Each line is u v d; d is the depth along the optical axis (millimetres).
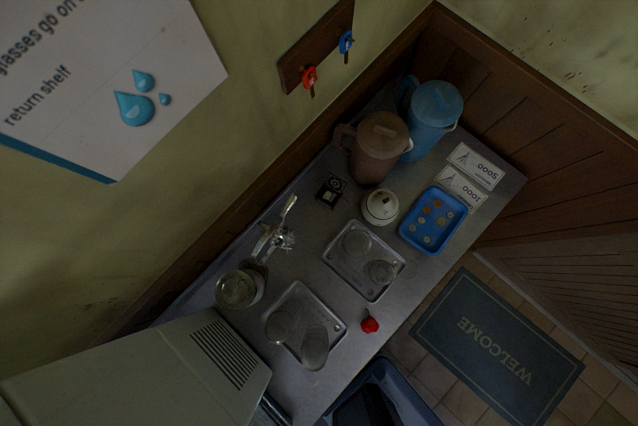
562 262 1048
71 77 194
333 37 391
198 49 253
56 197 256
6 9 150
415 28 606
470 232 745
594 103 545
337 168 794
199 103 307
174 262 552
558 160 698
